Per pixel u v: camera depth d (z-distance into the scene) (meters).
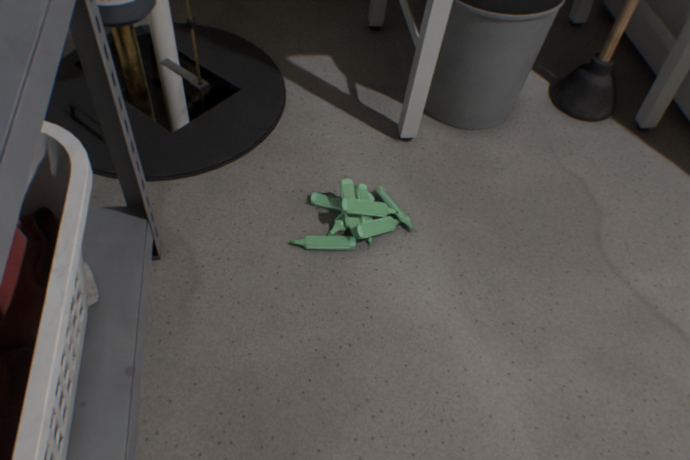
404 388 0.889
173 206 1.081
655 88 1.218
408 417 0.862
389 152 1.202
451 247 1.061
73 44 1.361
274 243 1.043
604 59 1.240
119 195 1.090
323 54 1.394
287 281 0.995
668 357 0.949
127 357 0.786
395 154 1.200
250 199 1.102
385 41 1.442
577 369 0.926
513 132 1.263
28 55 0.483
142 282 0.862
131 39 1.144
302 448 0.825
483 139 1.244
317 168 1.162
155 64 1.464
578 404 0.890
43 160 0.724
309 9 1.509
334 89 1.317
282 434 0.836
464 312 0.978
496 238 1.080
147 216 0.921
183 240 1.035
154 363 0.890
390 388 0.888
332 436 0.838
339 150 1.197
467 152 1.216
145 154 1.147
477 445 0.842
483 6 1.270
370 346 0.929
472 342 0.944
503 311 0.984
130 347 0.795
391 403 0.873
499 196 1.145
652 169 1.218
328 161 1.176
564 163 1.213
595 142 1.259
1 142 0.421
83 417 0.734
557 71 1.408
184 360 0.896
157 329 0.925
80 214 0.626
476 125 1.248
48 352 0.527
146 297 0.879
